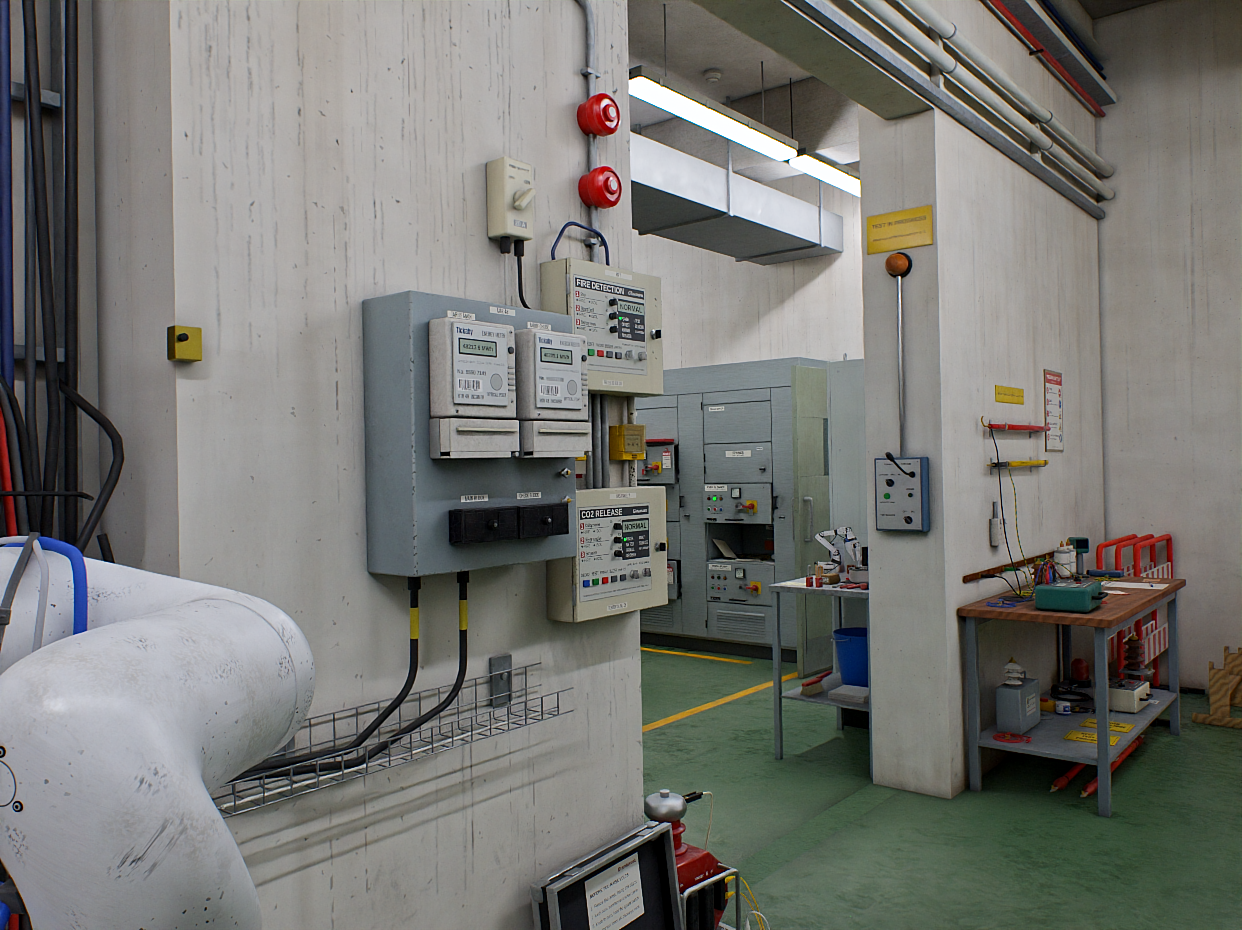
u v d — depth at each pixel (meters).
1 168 1.587
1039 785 4.289
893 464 4.211
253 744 0.429
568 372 2.022
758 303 7.851
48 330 1.607
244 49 1.707
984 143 4.631
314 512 1.796
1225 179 5.792
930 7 3.872
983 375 4.557
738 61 5.569
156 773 0.343
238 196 1.693
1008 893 3.232
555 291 2.238
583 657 2.360
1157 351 6.029
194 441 1.623
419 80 2.006
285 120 1.766
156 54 1.637
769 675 6.619
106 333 1.768
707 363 8.172
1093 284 6.132
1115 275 6.177
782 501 7.015
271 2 1.749
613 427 2.433
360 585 1.870
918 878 3.361
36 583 0.462
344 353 1.853
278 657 0.452
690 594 7.539
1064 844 3.630
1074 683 5.176
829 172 6.076
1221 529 5.819
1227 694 5.144
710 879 2.650
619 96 2.510
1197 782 4.286
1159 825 3.798
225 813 1.652
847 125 5.662
